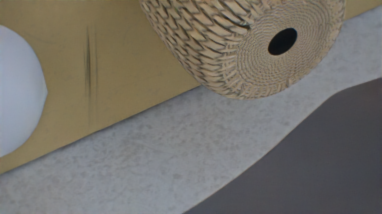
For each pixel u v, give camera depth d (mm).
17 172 520
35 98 414
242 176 88
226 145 523
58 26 468
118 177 514
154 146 525
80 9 468
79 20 472
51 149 518
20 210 504
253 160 516
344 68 552
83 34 479
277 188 85
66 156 524
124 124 536
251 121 532
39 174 518
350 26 572
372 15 576
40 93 418
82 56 487
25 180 516
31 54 418
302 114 533
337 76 549
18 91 406
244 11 412
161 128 533
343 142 93
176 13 428
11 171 520
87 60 491
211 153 520
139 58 507
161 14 439
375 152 90
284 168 89
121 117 528
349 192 83
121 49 497
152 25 457
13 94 404
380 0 570
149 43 504
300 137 95
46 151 517
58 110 503
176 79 530
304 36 438
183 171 514
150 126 534
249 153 519
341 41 565
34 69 415
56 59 481
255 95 449
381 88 108
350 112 101
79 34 478
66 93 498
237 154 519
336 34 449
